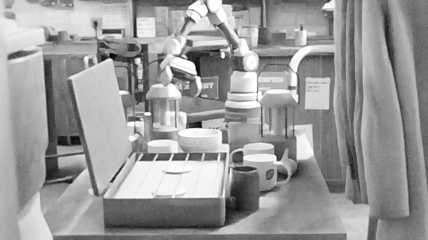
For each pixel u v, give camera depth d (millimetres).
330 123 4516
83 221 1612
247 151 1959
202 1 2261
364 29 1642
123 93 2089
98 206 1727
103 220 1617
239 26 6335
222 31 2343
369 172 1688
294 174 1998
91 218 1633
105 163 1649
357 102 1812
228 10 4789
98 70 1756
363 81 1671
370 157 1675
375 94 1653
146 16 6348
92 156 1544
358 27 1749
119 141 1844
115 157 1764
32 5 6340
